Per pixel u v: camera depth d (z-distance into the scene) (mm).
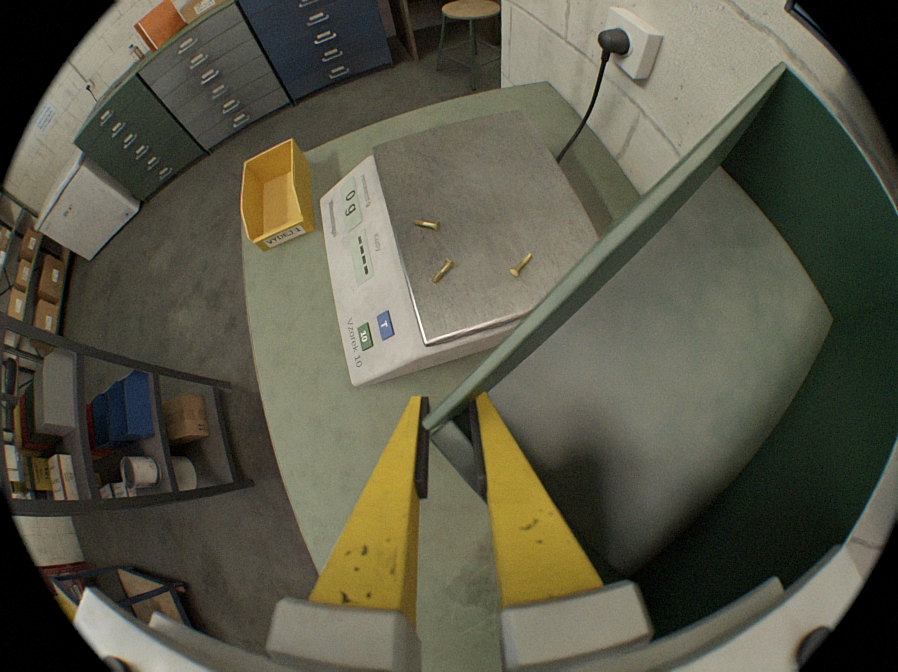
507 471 66
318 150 552
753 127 76
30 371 1247
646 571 93
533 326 57
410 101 1713
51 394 424
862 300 64
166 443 857
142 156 1419
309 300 476
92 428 741
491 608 356
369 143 542
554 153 506
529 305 339
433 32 1943
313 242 500
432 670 331
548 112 532
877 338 50
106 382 1478
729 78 202
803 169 66
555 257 349
